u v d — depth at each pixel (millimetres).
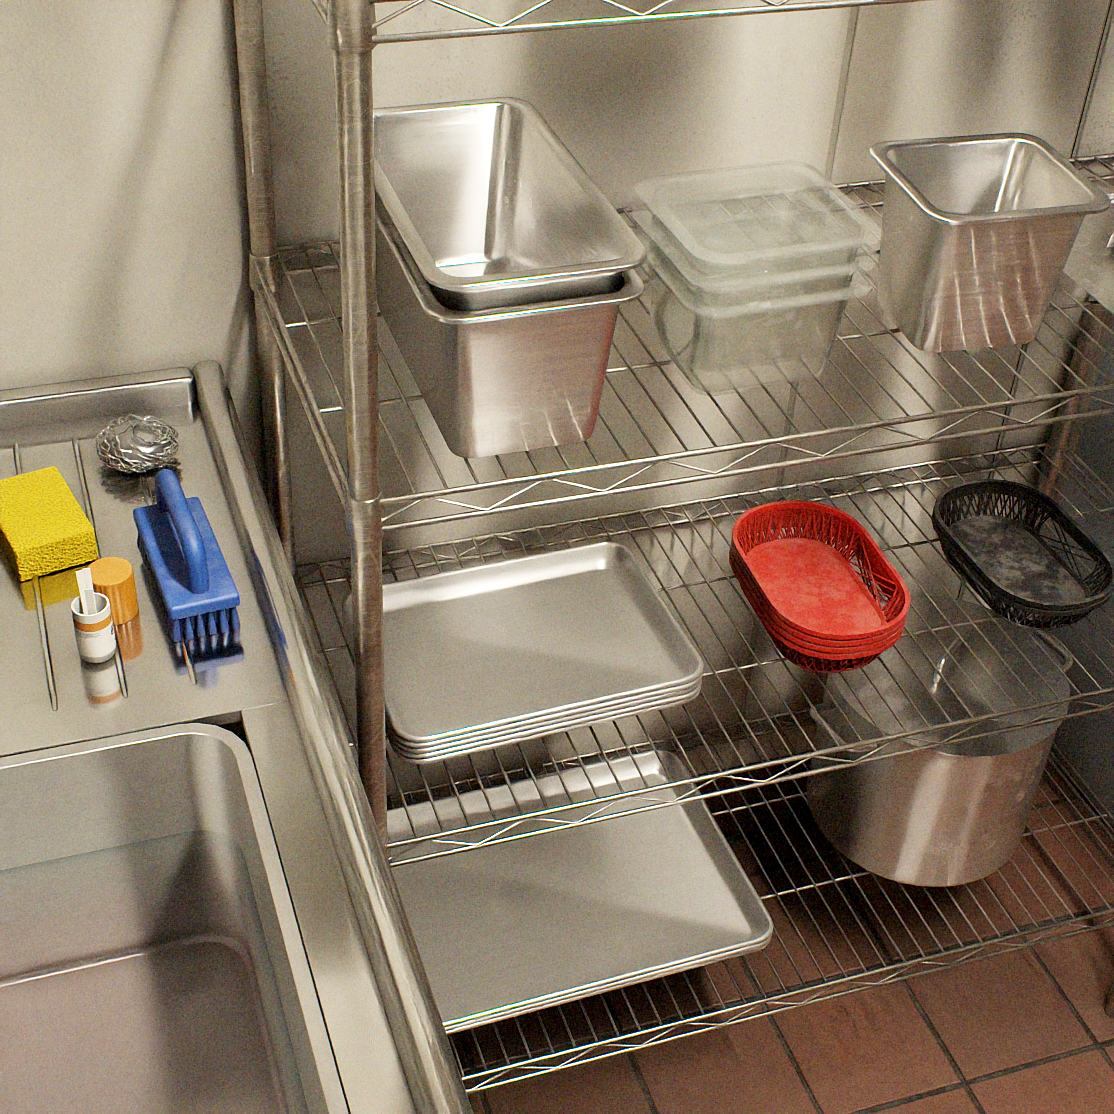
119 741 1298
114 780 1315
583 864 2055
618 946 1958
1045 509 1959
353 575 1357
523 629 1764
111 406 1649
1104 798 2501
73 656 1372
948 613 2100
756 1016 1941
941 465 2114
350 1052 1085
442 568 1961
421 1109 1033
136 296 1625
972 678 1994
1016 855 2458
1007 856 2080
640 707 1677
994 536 1964
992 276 1478
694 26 1644
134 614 1413
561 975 1921
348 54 1084
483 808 2115
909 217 1485
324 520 1863
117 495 1549
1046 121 1854
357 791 1228
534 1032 2174
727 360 1911
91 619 1336
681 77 1673
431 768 2161
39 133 1499
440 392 1338
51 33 1449
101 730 1306
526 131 1476
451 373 1300
